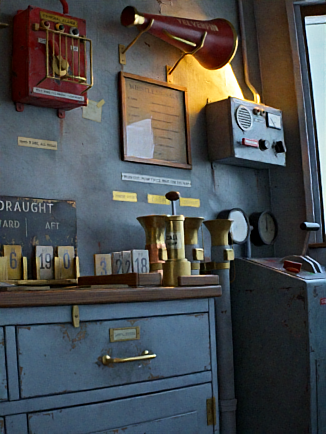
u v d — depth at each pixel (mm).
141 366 1475
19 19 1807
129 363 1451
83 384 1359
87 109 1998
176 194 1663
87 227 1957
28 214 1798
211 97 2409
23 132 1831
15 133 1812
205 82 2395
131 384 1450
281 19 2639
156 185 2169
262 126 2408
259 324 2180
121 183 2066
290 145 2593
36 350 1289
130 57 2146
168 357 1535
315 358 2064
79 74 1815
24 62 1775
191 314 1603
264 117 2424
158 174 2181
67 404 1325
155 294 1501
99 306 1411
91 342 1386
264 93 2632
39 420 1273
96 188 1995
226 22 2246
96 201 1990
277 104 2617
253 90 2518
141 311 1492
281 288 2127
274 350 2134
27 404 1259
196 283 1599
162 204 2180
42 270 1799
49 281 1800
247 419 2193
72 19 1876
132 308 1474
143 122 2151
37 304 1283
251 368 2193
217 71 2450
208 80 2408
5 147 1785
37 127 1866
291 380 2084
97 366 1389
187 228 2049
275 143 2454
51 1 1938
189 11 2378
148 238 1958
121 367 1434
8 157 1789
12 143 1802
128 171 2091
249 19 2635
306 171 2493
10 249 1735
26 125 1840
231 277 2266
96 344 1394
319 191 2520
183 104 2293
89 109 2004
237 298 2245
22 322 1274
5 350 1242
